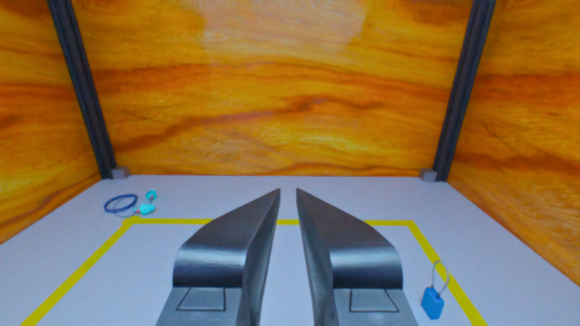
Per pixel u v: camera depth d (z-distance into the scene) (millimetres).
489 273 500
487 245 575
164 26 725
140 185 834
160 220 655
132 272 496
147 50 750
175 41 740
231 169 898
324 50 748
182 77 779
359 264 68
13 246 562
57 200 705
